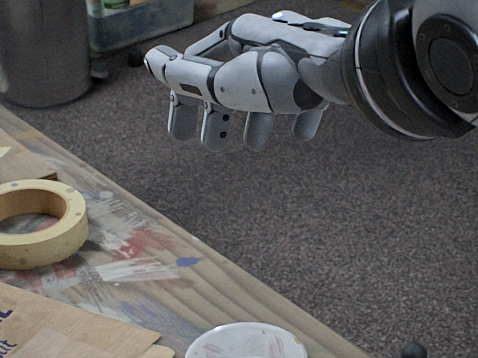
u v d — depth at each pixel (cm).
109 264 108.9
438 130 51.9
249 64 59.9
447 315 227.0
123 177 270.2
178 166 273.1
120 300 104.6
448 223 251.4
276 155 275.4
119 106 296.4
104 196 118.0
